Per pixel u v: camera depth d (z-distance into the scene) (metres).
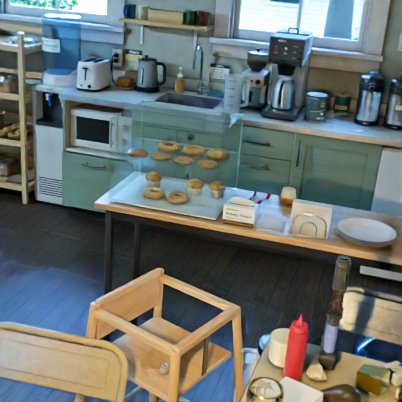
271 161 3.928
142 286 2.256
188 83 4.507
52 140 4.541
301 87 4.002
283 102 3.895
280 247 2.459
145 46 4.528
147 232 4.398
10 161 4.878
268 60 3.812
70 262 3.907
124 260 3.983
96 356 1.838
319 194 3.917
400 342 2.189
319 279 3.929
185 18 4.242
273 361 1.845
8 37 4.522
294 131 3.800
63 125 4.292
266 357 1.890
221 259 4.091
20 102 4.435
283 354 1.820
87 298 3.526
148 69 4.344
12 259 3.891
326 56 4.169
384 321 2.213
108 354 1.833
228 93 4.446
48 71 4.534
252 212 2.426
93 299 3.520
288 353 1.773
